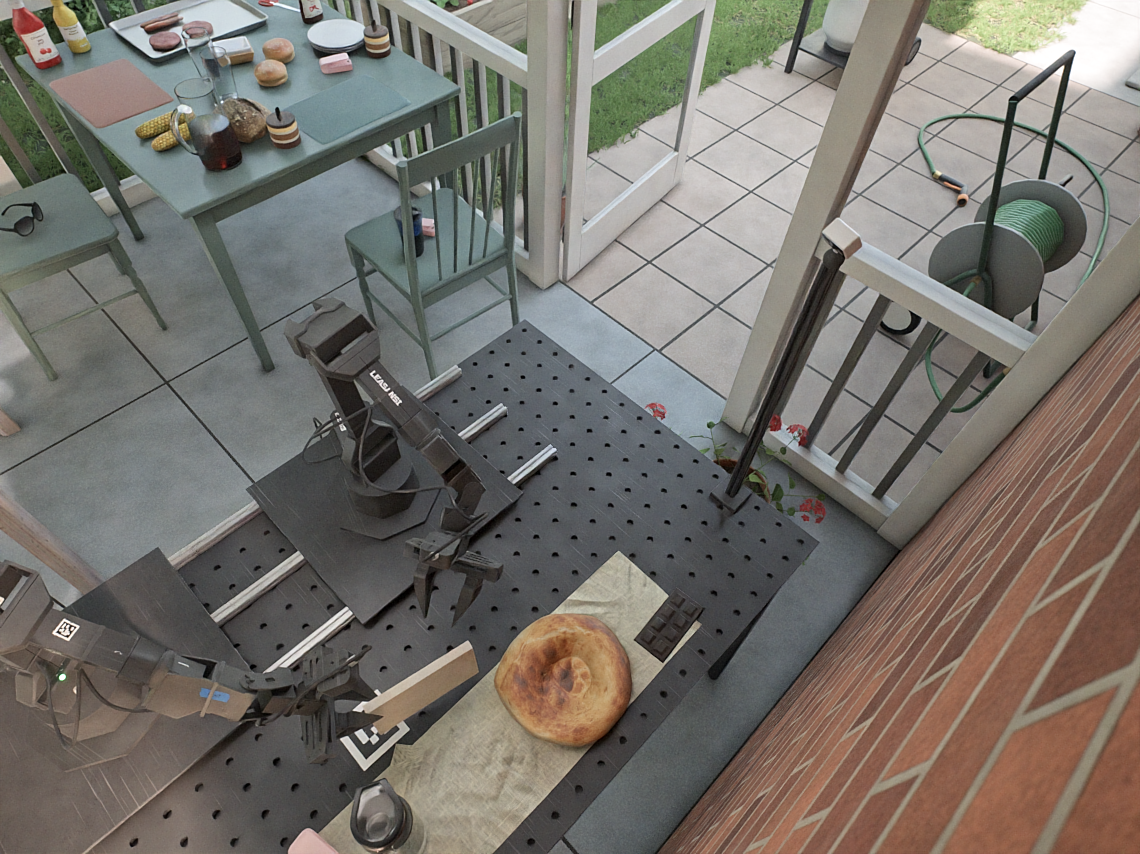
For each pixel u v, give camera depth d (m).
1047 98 3.944
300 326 1.018
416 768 1.115
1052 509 0.518
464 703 1.179
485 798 1.098
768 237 3.180
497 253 2.389
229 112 2.151
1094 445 0.564
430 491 1.374
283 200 3.227
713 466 1.470
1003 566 0.521
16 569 0.818
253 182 2.090
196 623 1.218
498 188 3.325
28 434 2.445
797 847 0.435
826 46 3.895
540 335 1.671
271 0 2.730
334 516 1.346
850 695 0.741
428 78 2.451
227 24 2.620
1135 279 1.381
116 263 2.864
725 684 2.021
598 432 1.512
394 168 3.284
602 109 3.718
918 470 2.470
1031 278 2.421
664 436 1.511
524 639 1.201
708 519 1.397
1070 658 0.266
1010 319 2.690
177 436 2.458
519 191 3.320
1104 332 1.465
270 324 2.781
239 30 2.572
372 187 3.303
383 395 1.038
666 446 1.496
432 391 1.546
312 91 2.379
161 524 2.261
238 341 2.723
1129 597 0.260
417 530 1.334
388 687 1.191
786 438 2.424
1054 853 0.178
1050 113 3.854
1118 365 0.822
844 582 2.216
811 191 1.777
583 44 2.198
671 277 3.010
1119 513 0.354
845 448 2.516
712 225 3.218
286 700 0.930
